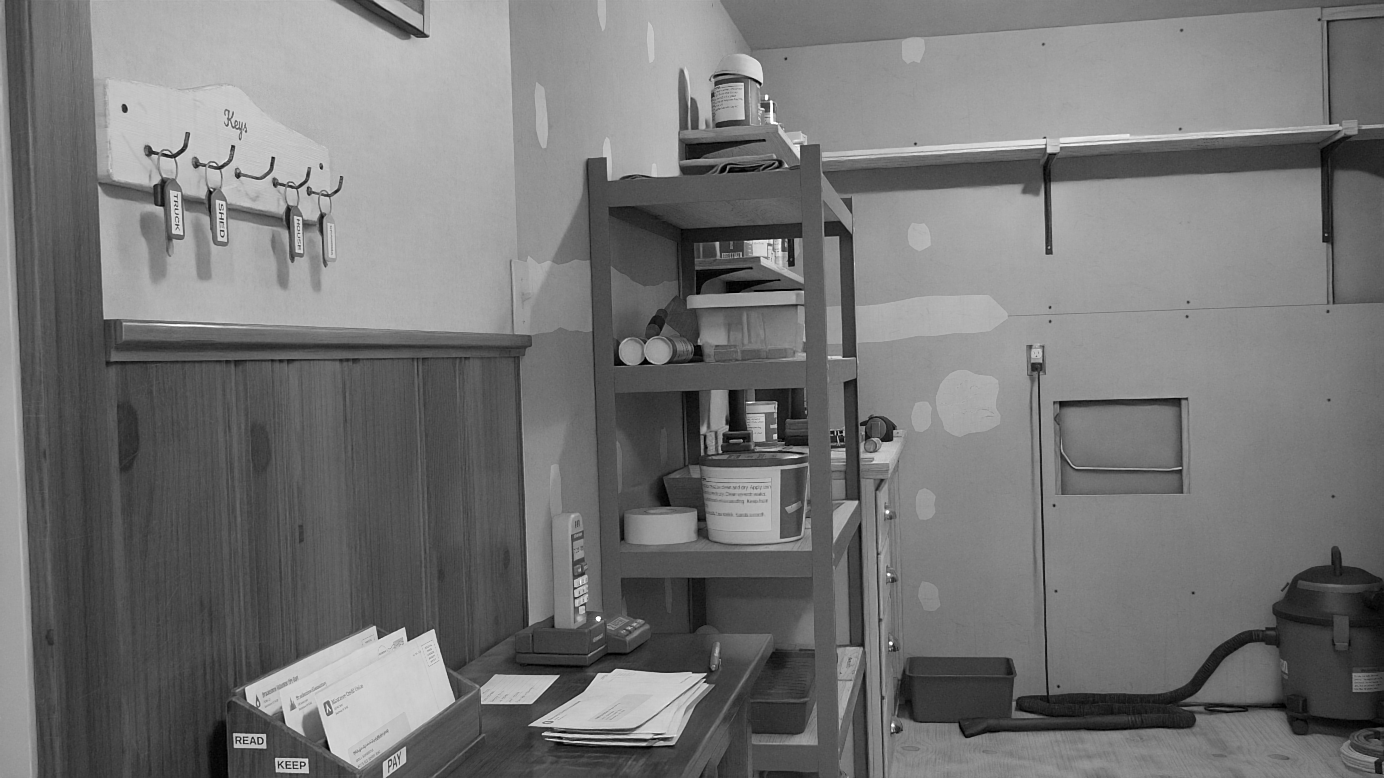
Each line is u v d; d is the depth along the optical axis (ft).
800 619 10.132
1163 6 13.111
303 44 4.256
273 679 3.571
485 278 5.877
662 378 7.559
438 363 5.169
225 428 3.643
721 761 5.545
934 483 14.152
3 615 2.917
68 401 2.980
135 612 3.215
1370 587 12.411
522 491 6.160
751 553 7.492
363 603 4.486
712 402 11.424
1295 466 13.470
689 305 7.712
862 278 14.233
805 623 10.125
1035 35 13.827
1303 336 13.421
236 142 3.739
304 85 4.255
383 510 4.634
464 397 5.446
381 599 4.598
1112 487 13.899
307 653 4.063
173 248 3.328
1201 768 11.696
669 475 9.145
